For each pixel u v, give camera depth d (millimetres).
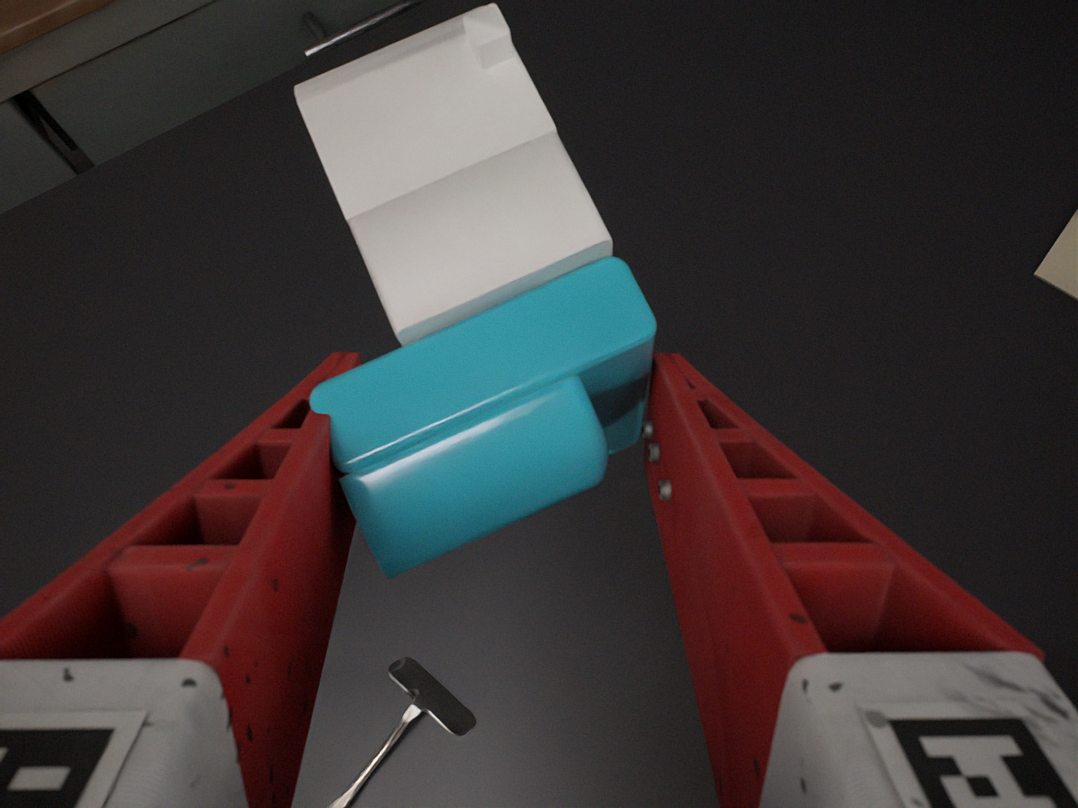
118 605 75
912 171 473
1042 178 468
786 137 485
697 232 467
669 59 507
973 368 433
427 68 110
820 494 86
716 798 373
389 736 372
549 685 392
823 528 86
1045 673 62
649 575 407
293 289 468
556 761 381
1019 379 430
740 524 80
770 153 482
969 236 458
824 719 59
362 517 101
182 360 457
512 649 399
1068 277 445
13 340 467
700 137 488
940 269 452
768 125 488
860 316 446
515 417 102
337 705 394
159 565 73
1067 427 420
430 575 412
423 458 101
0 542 429
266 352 456
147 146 505
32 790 52
